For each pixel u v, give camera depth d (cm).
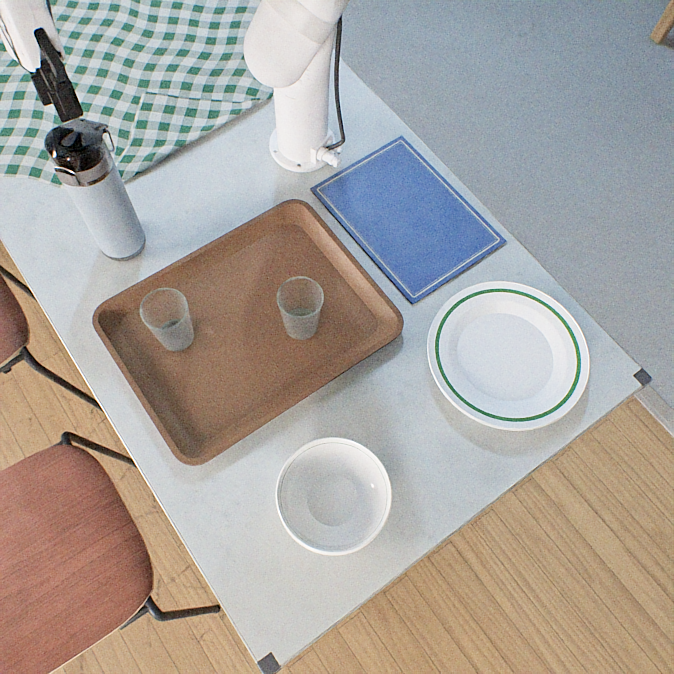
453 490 89.7
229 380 95.1
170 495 88.4
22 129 113.8
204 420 92.5
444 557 157.3
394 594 153.5
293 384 95.1
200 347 97.2
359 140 114.9
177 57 121.9
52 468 118.8
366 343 97.7
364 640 149.2
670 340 183.1
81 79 119.0
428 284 102.5
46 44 70.5
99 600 109.8
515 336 98.4
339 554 80.0
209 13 126.9
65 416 169.4
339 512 85.4
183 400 93.6
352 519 84.9
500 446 92.5
